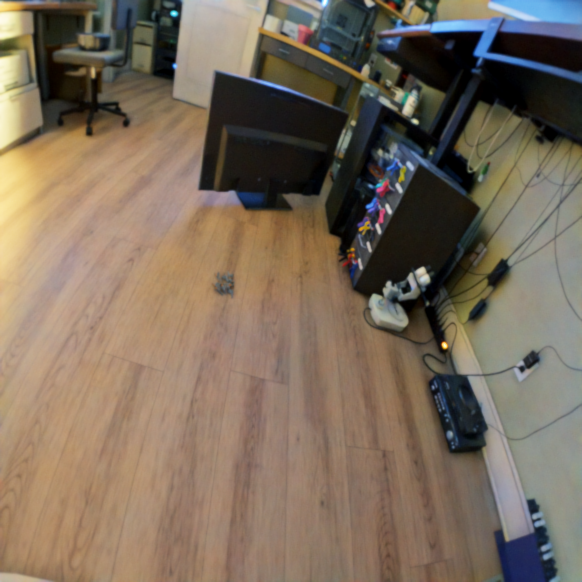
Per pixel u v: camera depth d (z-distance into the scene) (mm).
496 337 1194
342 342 1191
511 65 513
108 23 1902
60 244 908
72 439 583
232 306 1076
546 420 850
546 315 932
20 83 1001
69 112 1445
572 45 344
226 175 1376
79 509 503
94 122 1630
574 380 763
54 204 1015
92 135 1502
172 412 749
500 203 1261
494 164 1318
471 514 892
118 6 1092
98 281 892
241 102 1160
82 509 507
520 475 904
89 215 1063
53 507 475
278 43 1813
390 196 1204
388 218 1192
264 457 779
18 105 1030
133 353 800
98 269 922
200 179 1333
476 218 1441
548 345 903
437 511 857
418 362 1317
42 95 1594
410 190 1079
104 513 526
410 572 698
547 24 384
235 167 1372
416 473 927
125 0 1136
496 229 1217
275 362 997
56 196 1049
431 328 1553
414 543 761
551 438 810
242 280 1185
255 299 1147
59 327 730
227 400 841
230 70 2287
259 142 1387
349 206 2188
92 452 591
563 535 651
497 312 1212
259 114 1253
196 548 571
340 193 1666
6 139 1028
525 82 534
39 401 587
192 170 1622
